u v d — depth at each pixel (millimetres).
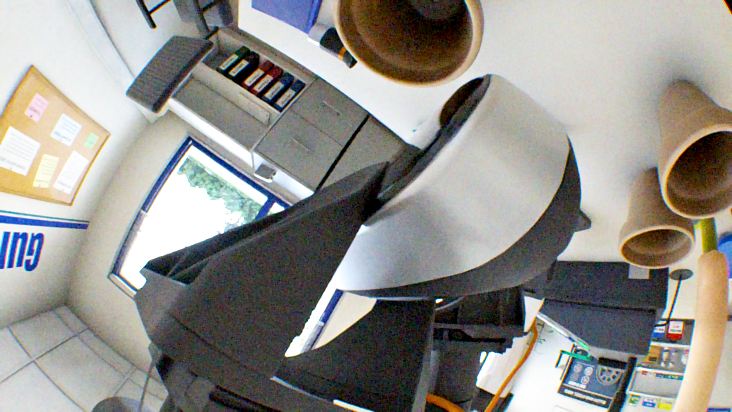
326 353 113
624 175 175
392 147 1727
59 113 431
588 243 325
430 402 163
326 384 99
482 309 182
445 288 59
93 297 1022
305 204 84
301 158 1447
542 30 127
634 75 88
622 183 185
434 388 175
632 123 124
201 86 1520
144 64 909
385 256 64
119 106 916
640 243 159
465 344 172
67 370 441
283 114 1509
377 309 121
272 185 1786
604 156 183
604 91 128
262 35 296
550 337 2854
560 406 1902
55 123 430
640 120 113
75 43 305
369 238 64
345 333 118
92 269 1054
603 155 183
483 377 324
